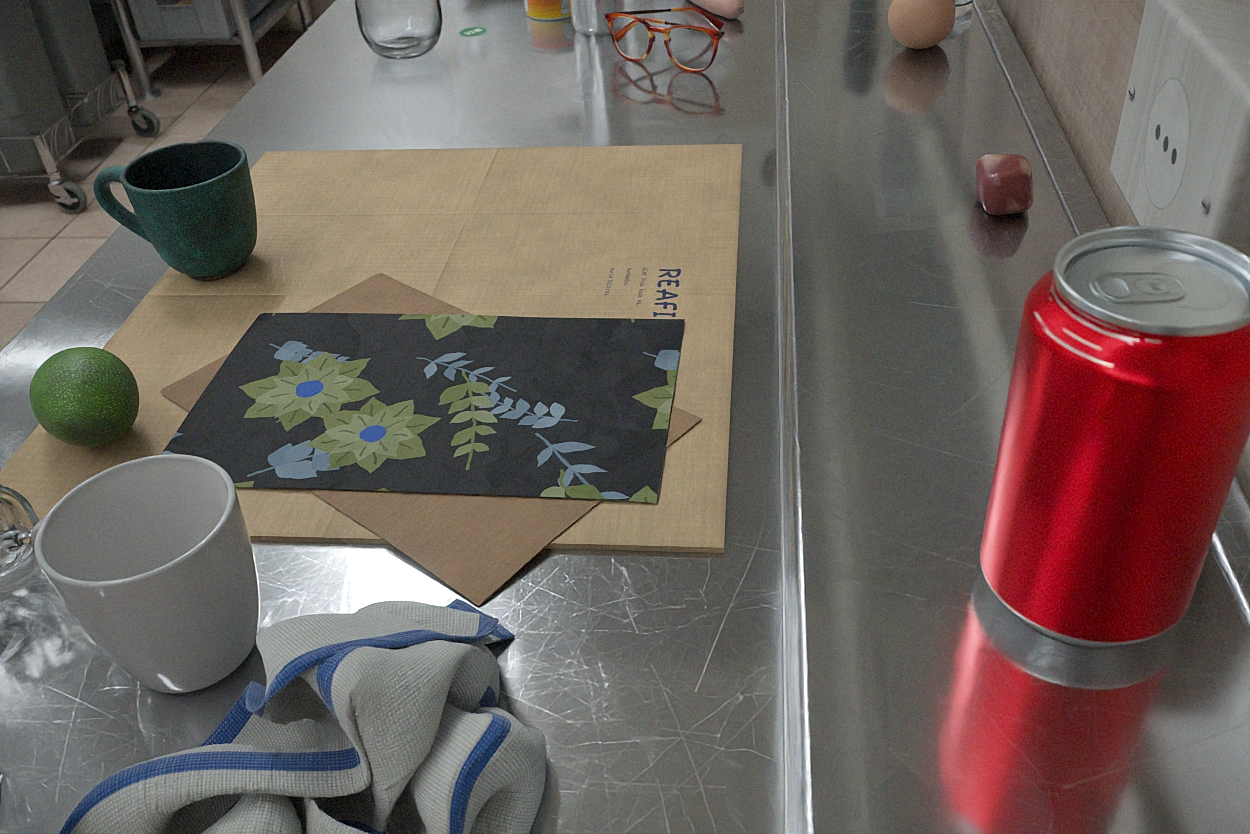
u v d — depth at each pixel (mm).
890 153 656
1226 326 284
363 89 1121
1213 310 297
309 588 571
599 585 560
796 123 698
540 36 1215
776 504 599
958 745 333
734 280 778
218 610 491
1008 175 572
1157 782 320
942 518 410
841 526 410
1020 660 357
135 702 519
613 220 859
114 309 805
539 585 563
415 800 423
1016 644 362
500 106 1064
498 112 1053
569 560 575
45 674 536
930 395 469
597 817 457
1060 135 661
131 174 792
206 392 703
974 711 343
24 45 2803
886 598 381
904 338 504
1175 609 344
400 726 414
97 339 774
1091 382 297
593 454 632
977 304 522
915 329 509
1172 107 401
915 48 775
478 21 1267
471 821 414
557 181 919
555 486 611
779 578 556
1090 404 301
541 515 596
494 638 530
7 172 3204
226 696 518
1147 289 306
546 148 972
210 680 515
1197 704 340
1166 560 326
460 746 415
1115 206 580
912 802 319
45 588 582
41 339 779
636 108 1040
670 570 565
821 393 475
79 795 480
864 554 398
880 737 337
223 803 447
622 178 916
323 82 1143
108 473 514
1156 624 344
